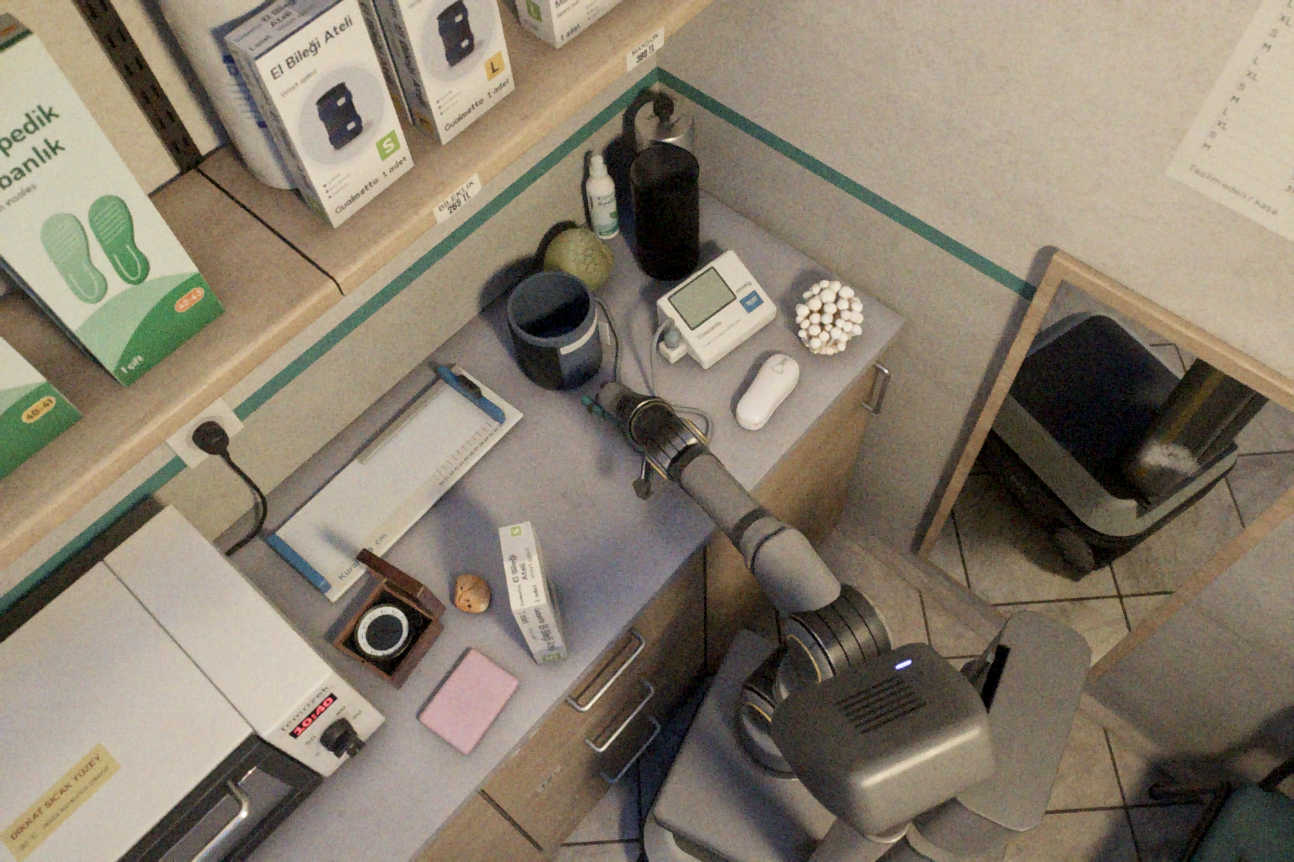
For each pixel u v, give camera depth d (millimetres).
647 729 1927
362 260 970
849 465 1955
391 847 1212
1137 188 1131
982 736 700
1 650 1120
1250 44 937
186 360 918
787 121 1466
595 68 1085
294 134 886
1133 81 1045
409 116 1046
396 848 1211
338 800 1241
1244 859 1503
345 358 1419
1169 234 1143
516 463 1464
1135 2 986
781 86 1424
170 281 876
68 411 877
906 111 1292
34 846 1015
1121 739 2059
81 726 1074
